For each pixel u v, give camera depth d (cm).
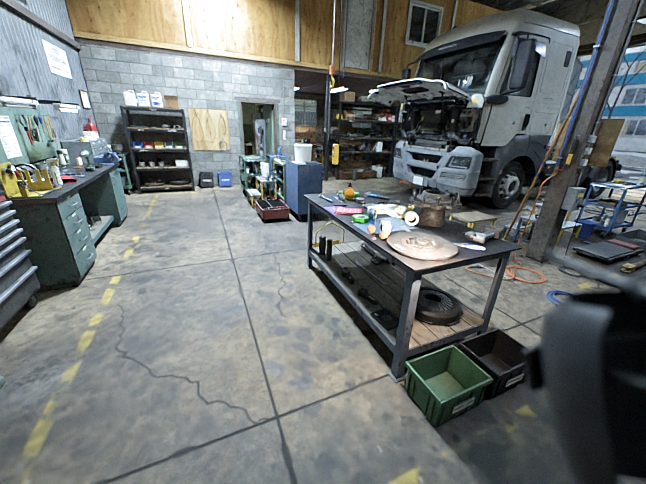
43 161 364.7
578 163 317.3
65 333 212.1
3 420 150.4
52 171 272.3
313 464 136.7
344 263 288.7
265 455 139.6
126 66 574.7
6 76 317.5
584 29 990.8
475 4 847.1
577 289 303.5
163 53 591.4
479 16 866.9
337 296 272.8
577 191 318.3
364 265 286.3
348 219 225.2
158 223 443.3
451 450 145.3
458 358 182.1
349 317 243.4
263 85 689.9
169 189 661.4
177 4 572.4
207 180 681.9
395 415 161.8
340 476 132.5
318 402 167.4
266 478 130.6
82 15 523.5
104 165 408.0
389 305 223.2
